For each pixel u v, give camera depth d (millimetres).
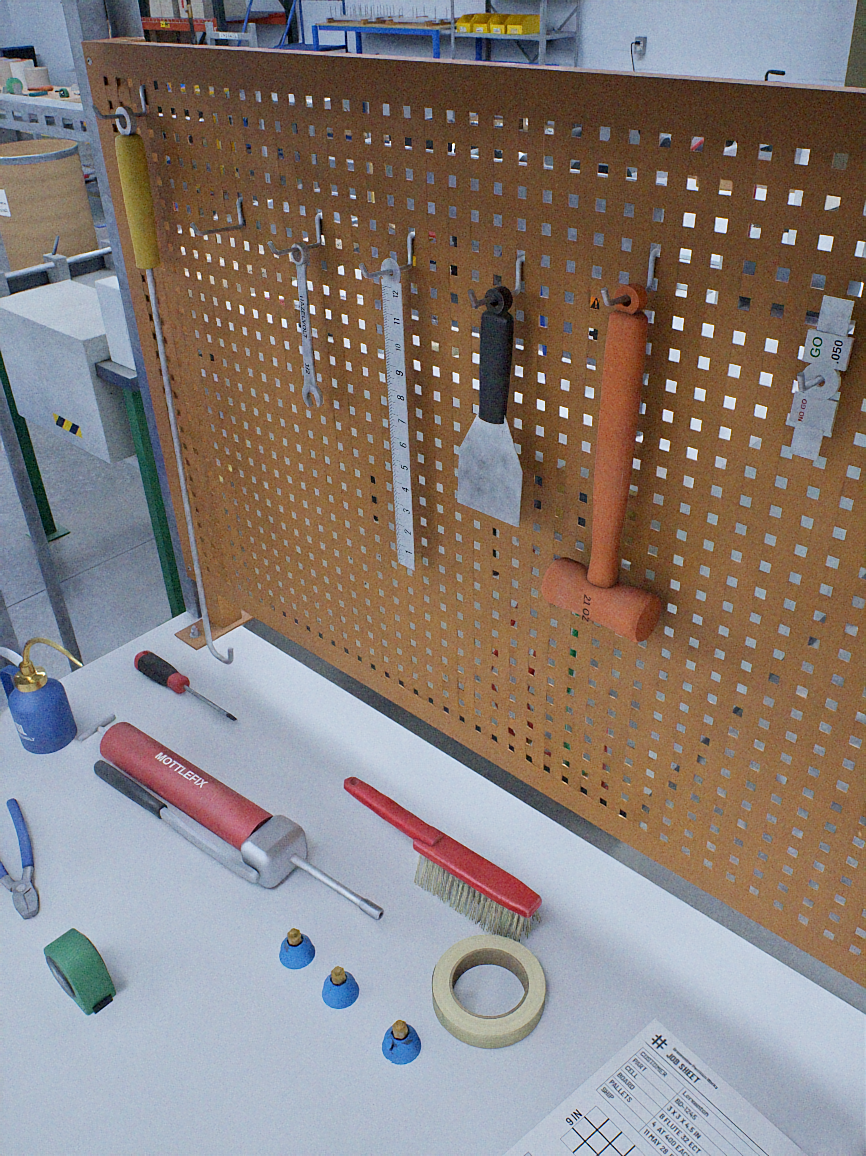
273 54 904
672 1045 957
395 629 1177
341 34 9099
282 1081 940
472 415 929
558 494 896
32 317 2769
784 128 619
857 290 2350
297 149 937
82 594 3279
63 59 12444
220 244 1088
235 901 1120
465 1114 908
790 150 622
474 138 789
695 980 1017
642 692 930
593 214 743
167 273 1187
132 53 1049
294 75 897
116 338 2576
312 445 1132
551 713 1040
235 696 1425
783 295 668
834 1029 966
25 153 5931
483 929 1077
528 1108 911
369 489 1092
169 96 1037
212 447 1292
